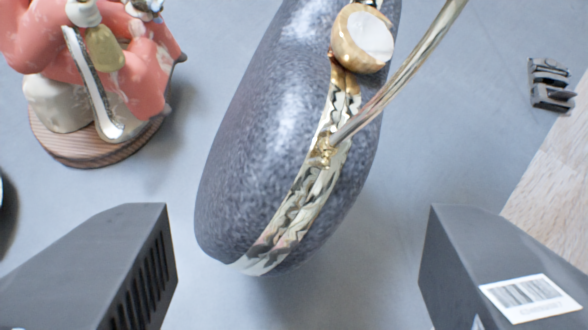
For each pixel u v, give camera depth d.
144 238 0.086
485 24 0.513
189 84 0.428
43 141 0.360
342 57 0.155
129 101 0.328
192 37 0.460
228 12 0.484
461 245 0.085
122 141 0.363
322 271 0.345
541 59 0.472
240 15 0.484
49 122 0.354
